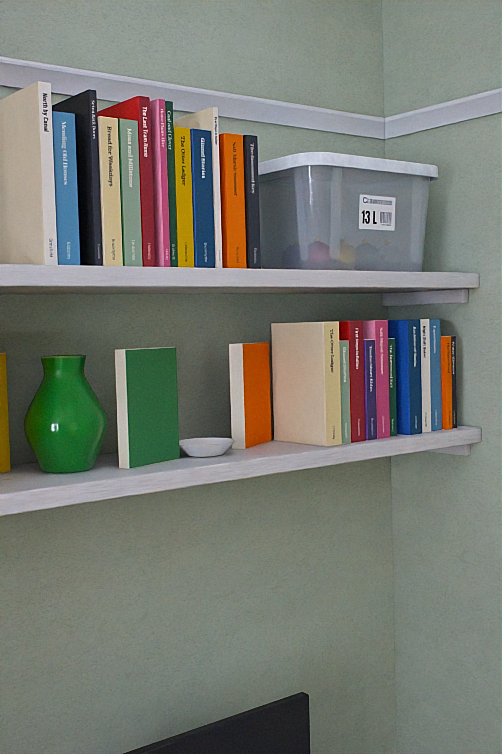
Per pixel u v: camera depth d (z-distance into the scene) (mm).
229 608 1959
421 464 2169
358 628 2192
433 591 2162
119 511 1791
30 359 1671
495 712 2041
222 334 1929
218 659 1945
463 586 2092
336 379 1794
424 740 2210
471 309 2031
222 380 1932
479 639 2065
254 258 1667
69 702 1737
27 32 1651
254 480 1990
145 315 1815
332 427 1791
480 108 1969
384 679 2250
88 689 1760
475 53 1985
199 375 1896
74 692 1743
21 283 1369
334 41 2097
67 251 1452
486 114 1964
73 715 1743
